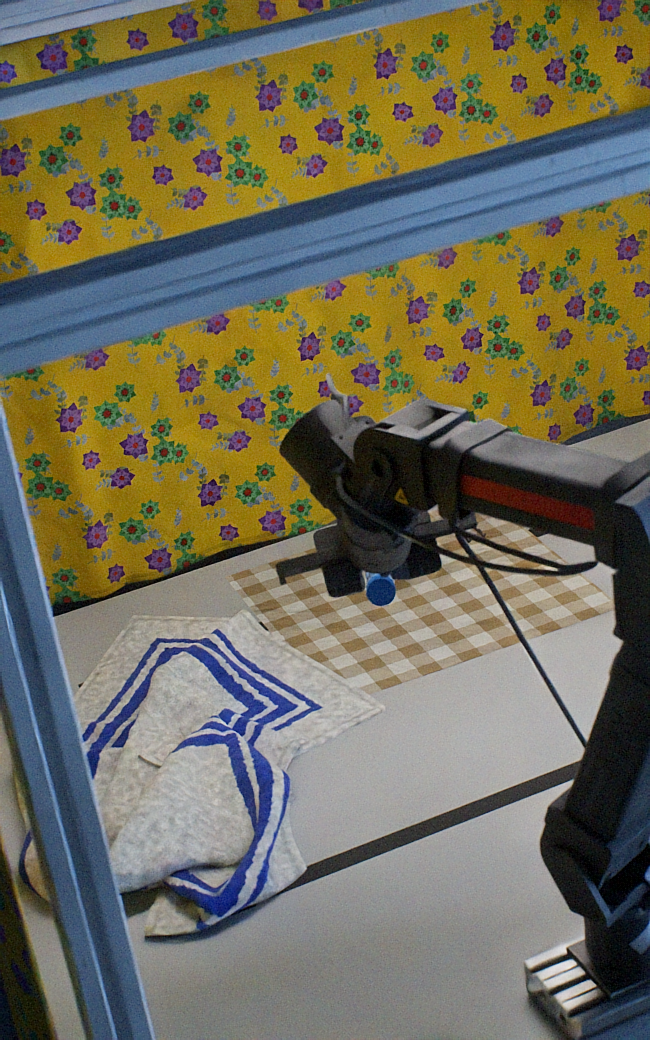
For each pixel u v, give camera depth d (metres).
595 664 1.932
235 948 1.608
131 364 2.145
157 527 2.231
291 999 1.538
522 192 1.131
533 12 2.191
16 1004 1.469
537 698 1.891
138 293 1.046
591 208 2.335
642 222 2.361
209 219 2.124
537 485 1.282
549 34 2.212
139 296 1.055
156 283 1.047
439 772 1.799
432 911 1.613
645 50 2.270
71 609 2.413
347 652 2.028
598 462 1.280
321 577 2.193
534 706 1.878
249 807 1.758
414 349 2.298
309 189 2.157
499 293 2.313
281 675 2.000
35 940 1.659
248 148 2.102
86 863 1.175
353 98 2.133
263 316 2.184
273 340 2.199
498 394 2.369
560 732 1.830
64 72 1.995
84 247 2.075
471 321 2.317
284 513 2.293
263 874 1.651
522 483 1.292
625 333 2.419
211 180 2.107
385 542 1.455
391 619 2.079
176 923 1.635
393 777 1.803
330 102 2.128
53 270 1.058
